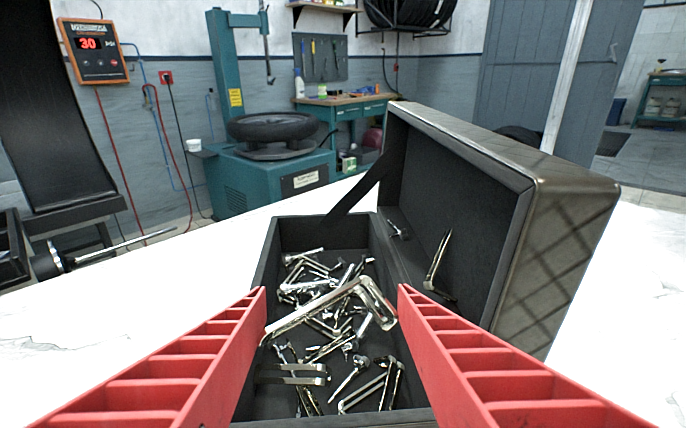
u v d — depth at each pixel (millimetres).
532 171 134
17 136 1092
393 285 306
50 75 1121
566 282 146
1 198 1547
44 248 1978
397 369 283
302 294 355
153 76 2129
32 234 1009
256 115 2239
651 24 5384
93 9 1828
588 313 354
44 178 1109
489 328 158
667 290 385
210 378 83
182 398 81
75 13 1780
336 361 291
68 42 1733
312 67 3000
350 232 458
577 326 337
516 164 143
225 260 467
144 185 2279
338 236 460
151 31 2051
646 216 564
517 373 83
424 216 335
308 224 448
